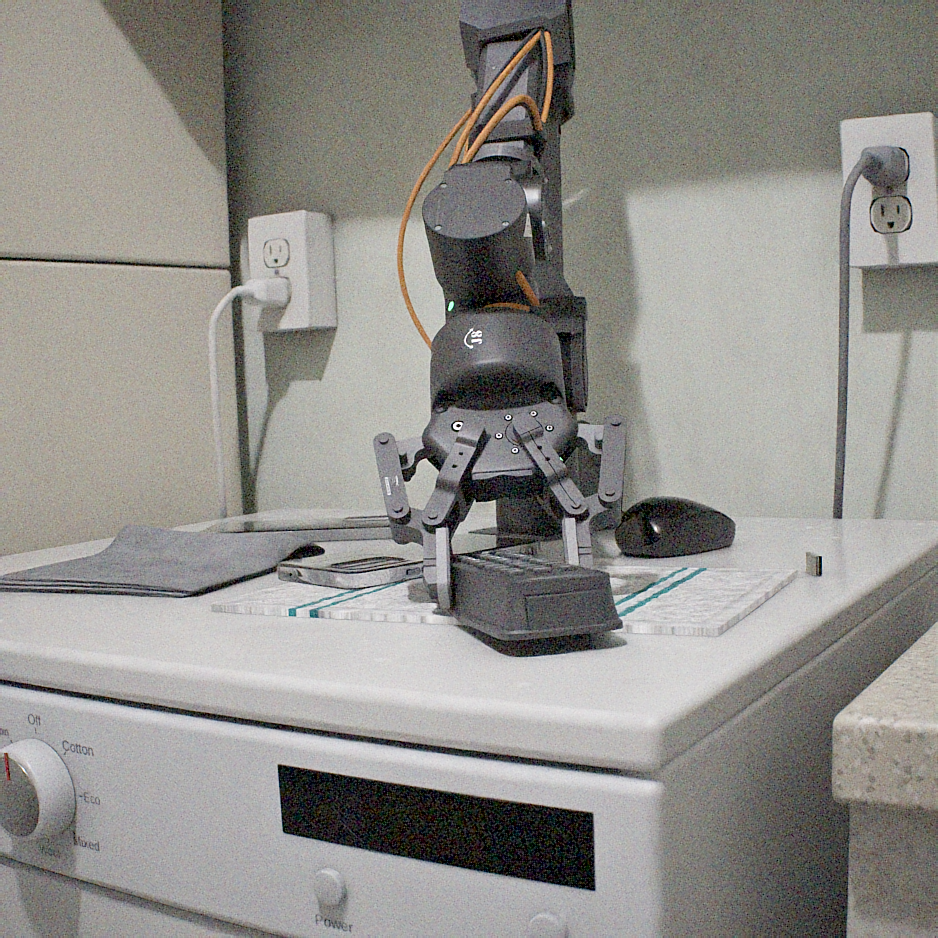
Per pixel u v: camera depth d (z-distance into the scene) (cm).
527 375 69.9
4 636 65.8
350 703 52.7
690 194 112.2
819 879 63.9
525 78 88.8
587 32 115.7
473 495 69.2
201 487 130.0
